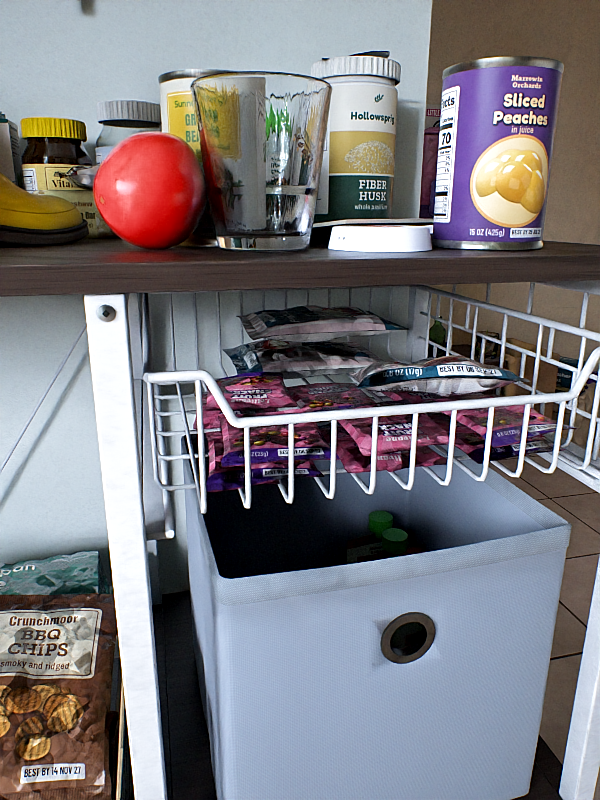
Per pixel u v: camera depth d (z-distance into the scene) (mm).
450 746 472
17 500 740
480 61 361
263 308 691
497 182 375
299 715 421
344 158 597
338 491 690
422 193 2072
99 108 569
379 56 580
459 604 433
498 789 507
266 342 657
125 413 315
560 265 350
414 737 458
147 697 369
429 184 2059
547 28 2161
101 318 297
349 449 419
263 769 426
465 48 2109
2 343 684
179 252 360
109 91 639
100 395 309
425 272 330
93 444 744
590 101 2282
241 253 354
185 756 559
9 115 623
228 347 751
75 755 458
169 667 668
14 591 597
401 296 790
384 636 419
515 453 422
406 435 413
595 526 1702
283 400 492
